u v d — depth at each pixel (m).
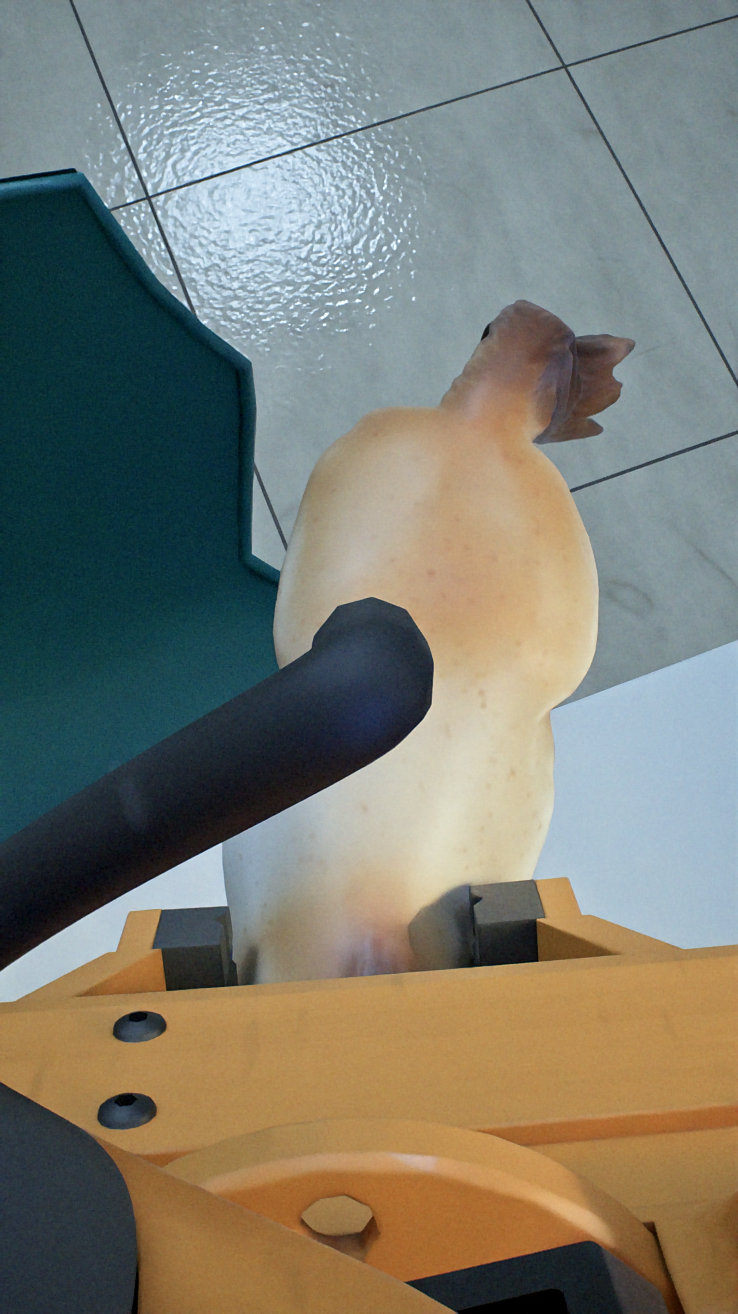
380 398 1.526
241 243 1.590
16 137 1.642
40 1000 0.191
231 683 0.937
